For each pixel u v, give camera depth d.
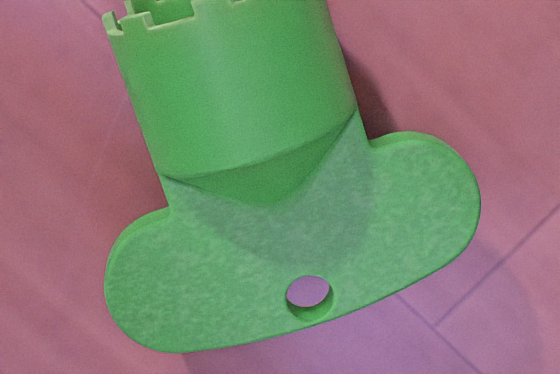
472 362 0.152
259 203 0.129
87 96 0.138
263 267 0.132
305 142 0.120
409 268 0.133
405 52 0.140
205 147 0.120
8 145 0.139
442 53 0.140
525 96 0.143
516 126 0.144
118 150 0.140
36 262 0.143
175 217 0.129
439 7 0.139
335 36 0.125
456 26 0.140
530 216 0.147
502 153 0.144
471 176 0.131
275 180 0.124
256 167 0.120
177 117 0.120
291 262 0.132
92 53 0.137
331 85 0.122
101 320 0.146
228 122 0.118
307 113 0.120
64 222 0.142
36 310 0.145
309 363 0.150
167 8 0.134
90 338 0.146
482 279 0.149
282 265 0.132
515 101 0.143
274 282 0.132
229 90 0.117
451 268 0.148
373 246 0.132
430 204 0.131
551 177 0.146
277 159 0.120
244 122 0.118
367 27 0.139
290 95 0.119
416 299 0.149
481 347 0.151
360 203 0.131
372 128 0.142
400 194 0.131
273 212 0.130
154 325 0.132
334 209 0.130
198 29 0.115
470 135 0.143
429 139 0.131
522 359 0.152
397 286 0.133
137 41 0.118
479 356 0.151
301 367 0.150
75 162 0.140
